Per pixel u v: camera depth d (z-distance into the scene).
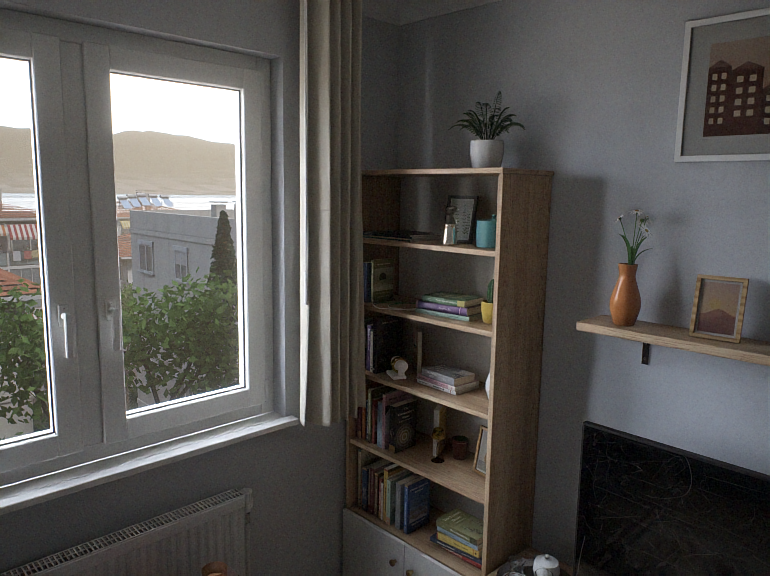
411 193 2.629
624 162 1.962
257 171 2.278
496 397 2.064
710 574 1.662
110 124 1.895
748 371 1.758
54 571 1.774
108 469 1.946
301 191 2.223
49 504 1.843
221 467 2.248
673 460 1.706
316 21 2.118
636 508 1.797
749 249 1.728
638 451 1.777
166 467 2.095
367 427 2.604
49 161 1.789
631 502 1.807
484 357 2.425
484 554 2.141
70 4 1.725
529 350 2.176
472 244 2.249
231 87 2.167
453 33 2.406
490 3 2.271
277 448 2.417
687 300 1.861
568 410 2.190
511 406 2.136
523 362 2.157
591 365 2.109
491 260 2.358
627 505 1.816
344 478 2.694
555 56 2.102
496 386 2.057
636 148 1.931
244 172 2.245
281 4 2.197
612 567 1.870
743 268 1.743
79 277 1.902
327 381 2.280
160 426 2.127
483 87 2.327
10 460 1.809
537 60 2.153
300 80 2.176
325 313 2.246
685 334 1.780
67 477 1.888
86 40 1.837
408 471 2.607
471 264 2.430
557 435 2.231
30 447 1.843
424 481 2.518
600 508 1.881
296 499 2.516
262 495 2.393
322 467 2.596
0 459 1.791
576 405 2.165
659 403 1.951
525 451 2.238
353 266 2.321
